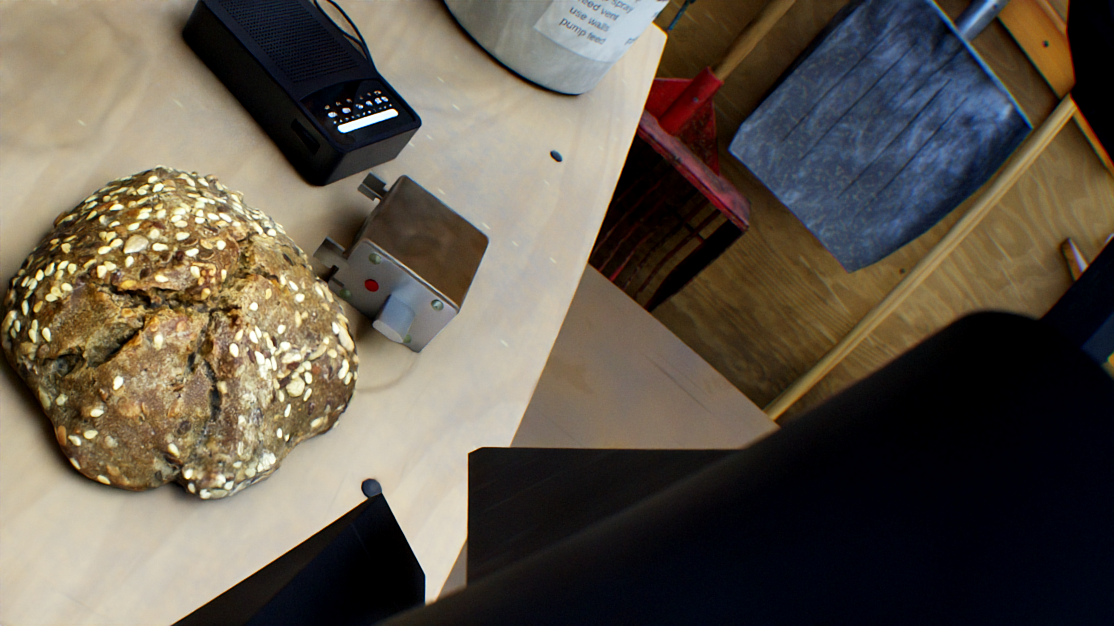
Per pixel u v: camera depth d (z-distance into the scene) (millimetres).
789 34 1256
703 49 1355
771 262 1491
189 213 299
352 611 76
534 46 503
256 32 400
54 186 339
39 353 275
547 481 60
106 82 381
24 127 349
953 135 1109
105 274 277
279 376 293
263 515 298
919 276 1185
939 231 1267
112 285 276
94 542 271
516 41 506
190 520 287
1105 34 228
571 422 615
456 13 524
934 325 1355
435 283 346
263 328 292
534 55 508
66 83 371
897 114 1151
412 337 361
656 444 641
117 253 283
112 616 260
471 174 448
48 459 280
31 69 368
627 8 474
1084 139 1014
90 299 276
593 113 543
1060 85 965
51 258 287
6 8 383
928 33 1055
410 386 354
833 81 1185
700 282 1593
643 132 1347
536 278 424
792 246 1451
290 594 69
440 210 372
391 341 363
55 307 276
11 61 366
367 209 401
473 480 74
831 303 1461
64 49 382
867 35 1117
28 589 255
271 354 290
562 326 667
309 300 312
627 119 561
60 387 276
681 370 704
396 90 462
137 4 419
